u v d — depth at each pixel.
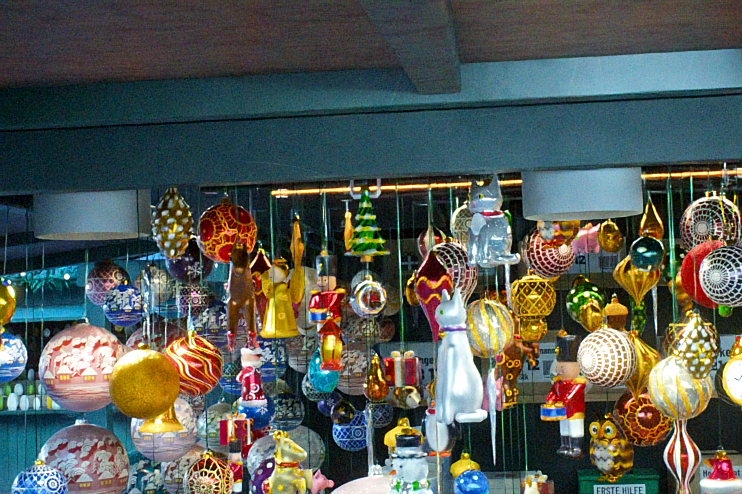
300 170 1.089
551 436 3.470
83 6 0.602
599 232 1.449
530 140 1.071
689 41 0.891
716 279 1.084
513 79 0.977
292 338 2.142
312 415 3.540
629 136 1.063
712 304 1.333
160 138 1.103
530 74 0.975
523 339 1.620
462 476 1.266
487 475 3.361
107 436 1.614
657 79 0.966
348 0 0.622
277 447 1.133
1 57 0.798
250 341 1.107
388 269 3.324
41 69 0.882
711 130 1.056
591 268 3.272
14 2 0.581
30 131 1.116
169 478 1.628
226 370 2.563
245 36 0.747
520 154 1.071
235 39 0.759
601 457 1.714
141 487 1.843
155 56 0.832
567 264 1.612
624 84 0.969
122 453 1.618
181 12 0.637
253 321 1.118
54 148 1.112
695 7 0.707
